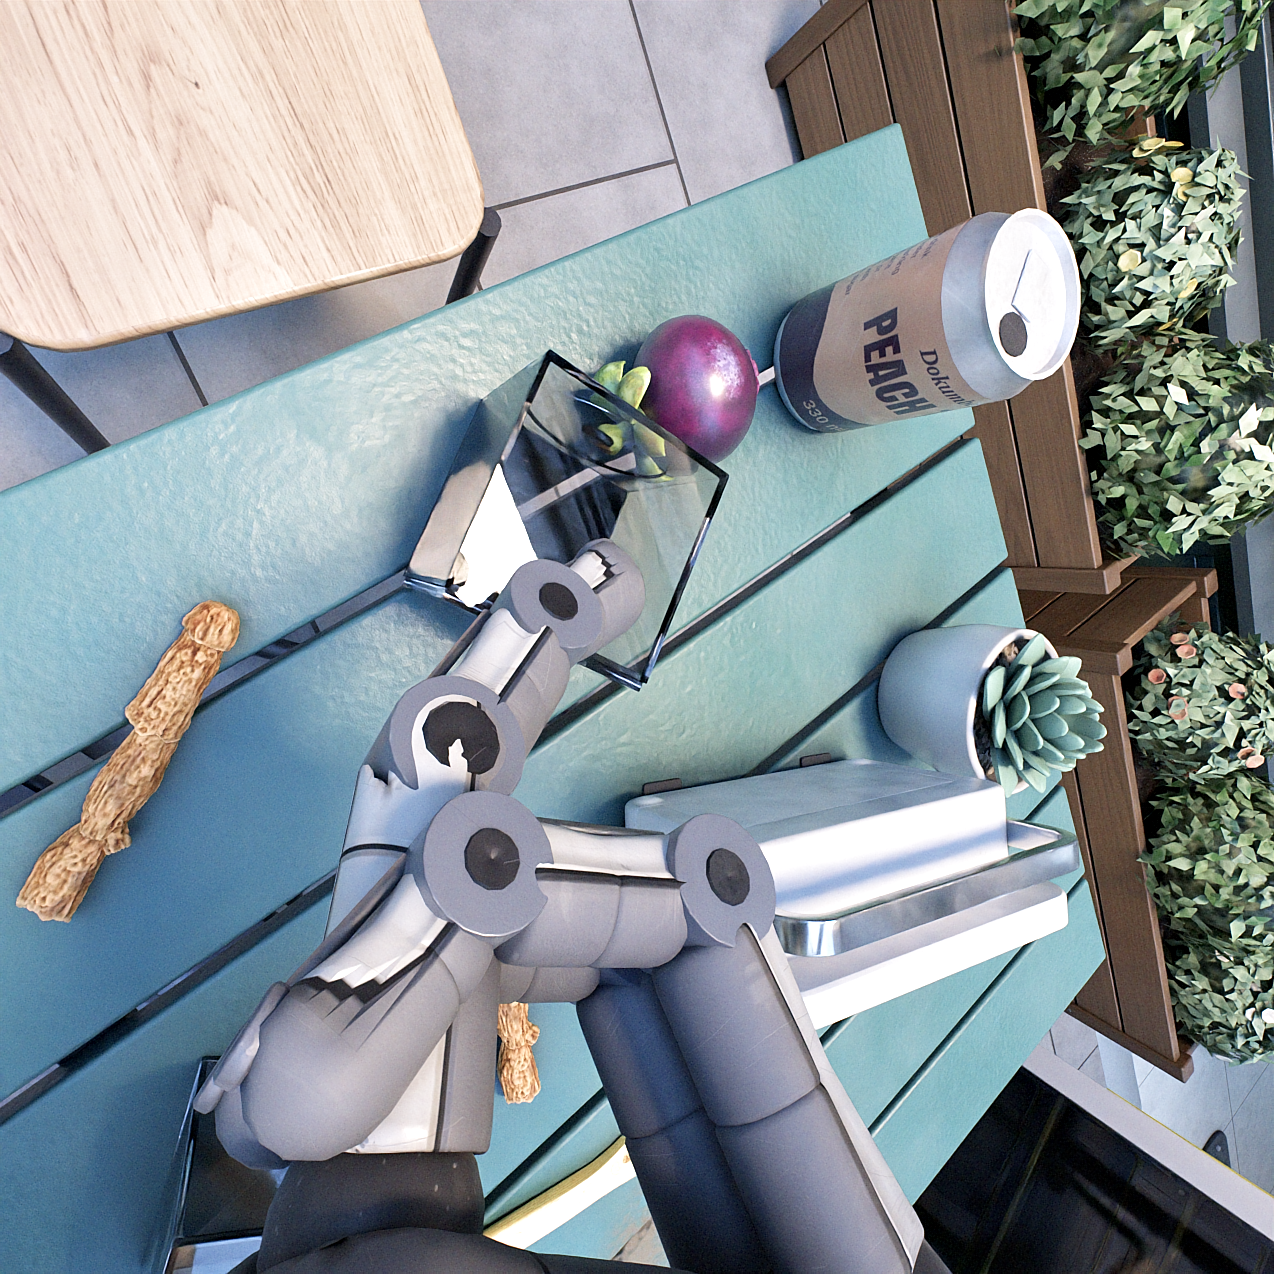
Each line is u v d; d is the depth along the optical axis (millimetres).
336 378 249
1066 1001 517
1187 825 1164
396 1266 56
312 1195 63
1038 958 494
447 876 73
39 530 214
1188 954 1286
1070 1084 996
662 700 326
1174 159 871
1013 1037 489
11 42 392
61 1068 239
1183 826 1169
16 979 222
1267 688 1016
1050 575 1103
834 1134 79
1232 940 1106
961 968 244
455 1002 70
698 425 261
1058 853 258
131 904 235
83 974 230
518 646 111
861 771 342
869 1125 426
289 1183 66
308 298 872
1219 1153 2386
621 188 1052
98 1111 236
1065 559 1076
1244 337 1051
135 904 235
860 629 380
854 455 366
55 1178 232
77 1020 231
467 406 271
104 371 784
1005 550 432
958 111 932
